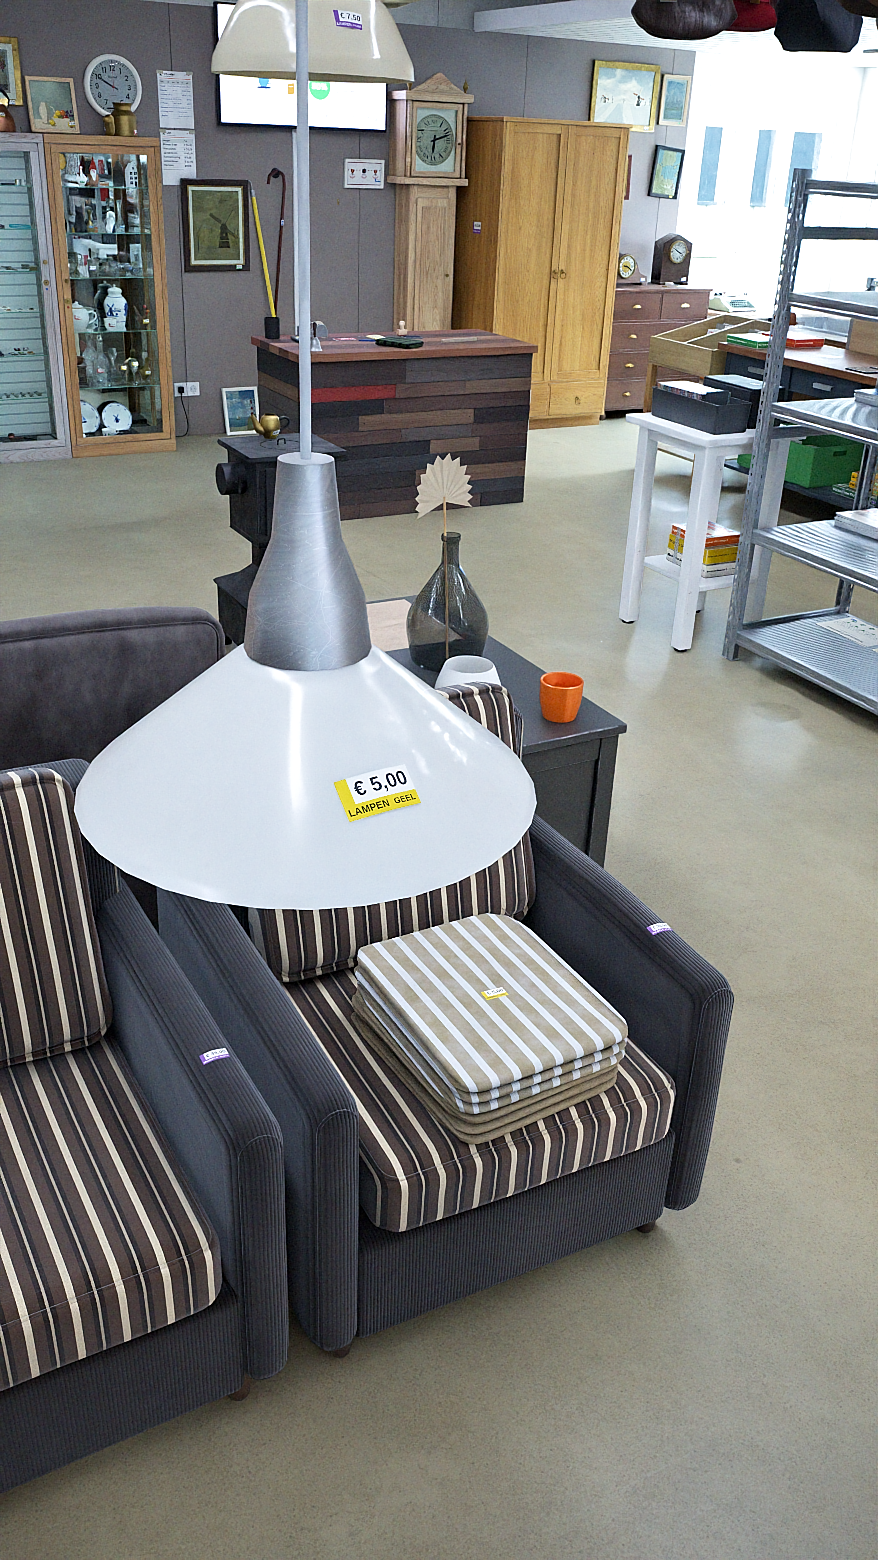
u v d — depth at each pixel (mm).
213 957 2087
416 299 8381
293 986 2239
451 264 8413
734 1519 1847
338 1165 1786
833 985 3060
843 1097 2696
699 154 9212
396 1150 1896
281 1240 1796
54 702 2445
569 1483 1888
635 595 5275
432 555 6093
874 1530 1840
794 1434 1976
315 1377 2034
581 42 8419
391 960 2105
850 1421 2000
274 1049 1876
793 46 2799
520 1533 1817
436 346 6483
